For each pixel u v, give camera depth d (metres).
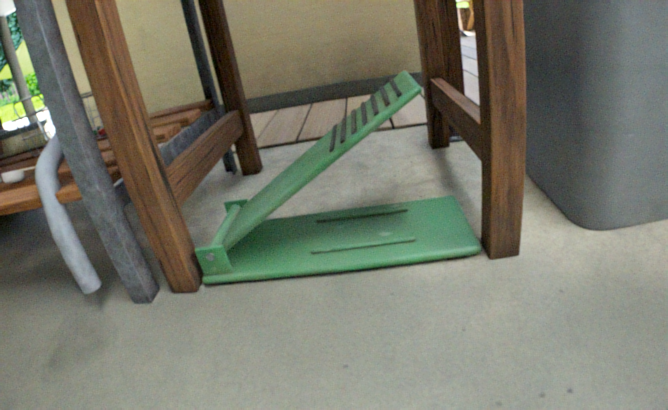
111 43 0.361
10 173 0.508
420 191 0.647
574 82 0.406
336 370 0.351
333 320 0.413
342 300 0.440
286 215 0.654
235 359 0.382
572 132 0.438
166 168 0.506
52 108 0.370
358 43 1.269
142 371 0.380
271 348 0.390
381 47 1.271
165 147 0.582
